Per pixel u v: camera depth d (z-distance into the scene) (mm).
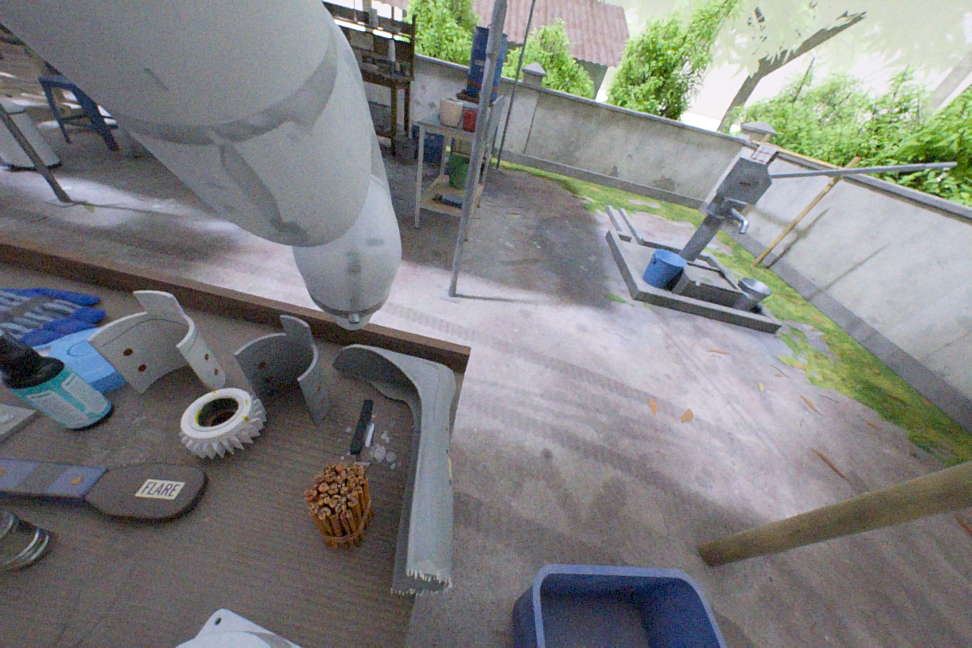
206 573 283
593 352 1808
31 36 67
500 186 3901
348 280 205
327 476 276
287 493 343
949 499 597
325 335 509
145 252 1698
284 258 1903
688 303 2324
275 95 89
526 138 4738
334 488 271
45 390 302
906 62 9592
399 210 2762
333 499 264
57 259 480
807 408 1808
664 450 1390
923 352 2196
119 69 71
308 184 117
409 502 356
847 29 9887
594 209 3954
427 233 2532
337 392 448
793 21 8890
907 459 1652
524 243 2758
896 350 2334
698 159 4604
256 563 295
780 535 859
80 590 261
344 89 114
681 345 2040
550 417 1404
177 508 302
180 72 74
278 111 93
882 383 2176
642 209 4413
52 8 60
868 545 1240
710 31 4947
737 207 2385
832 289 2862
